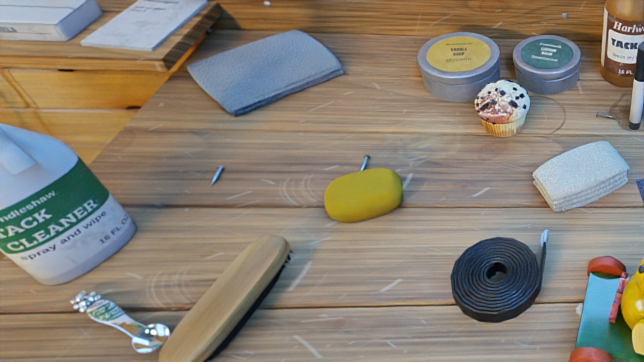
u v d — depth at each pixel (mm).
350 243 575
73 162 488
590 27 881
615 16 741
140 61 695
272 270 513
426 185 643
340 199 575
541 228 611
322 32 853
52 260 496
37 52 686
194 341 452
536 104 770
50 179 471
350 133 696
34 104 936
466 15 850
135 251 547
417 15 844
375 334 505
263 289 505
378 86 770
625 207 648
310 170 645
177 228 571
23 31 691
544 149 705
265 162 648
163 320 498
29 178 458
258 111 712
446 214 614
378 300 530
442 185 645
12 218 457
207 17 783
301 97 739
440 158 677
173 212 585
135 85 924
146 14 758
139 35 722
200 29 768
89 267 524
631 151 716
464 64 750
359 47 835
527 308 532
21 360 462
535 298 540
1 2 708
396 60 819
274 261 515
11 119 954
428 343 503
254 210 596
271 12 823
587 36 892
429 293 540
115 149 643
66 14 704
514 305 516
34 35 695
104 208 522
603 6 856
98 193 514
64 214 489
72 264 510
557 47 809
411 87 775
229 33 833
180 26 750
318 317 512
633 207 649
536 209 630
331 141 683
